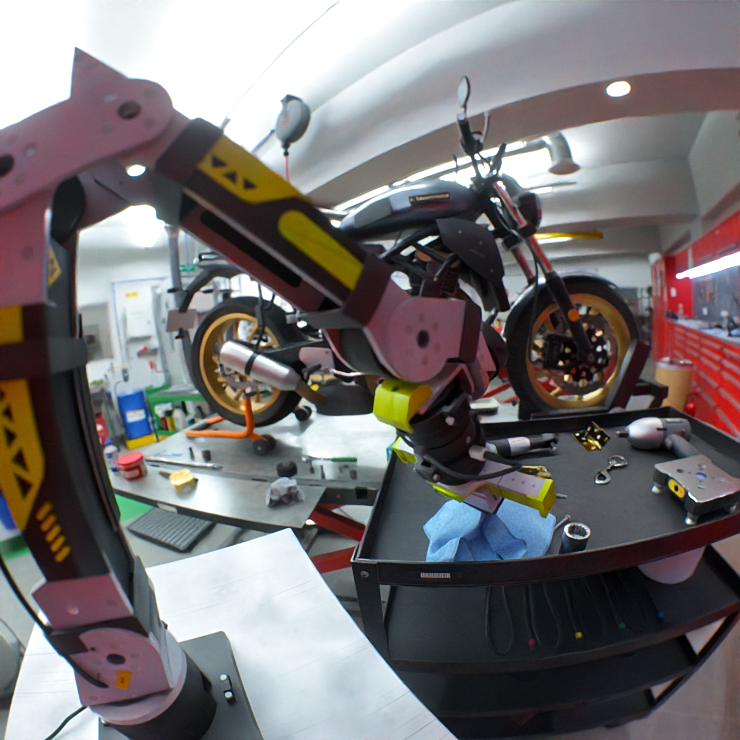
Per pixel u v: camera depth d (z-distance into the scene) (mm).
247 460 1128
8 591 822
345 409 1148
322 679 191
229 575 327
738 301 1493
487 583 297
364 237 1096
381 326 182
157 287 3897
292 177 2361
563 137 1948
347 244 161
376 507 439
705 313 2664
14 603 768
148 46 909
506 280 9338
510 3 854
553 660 306
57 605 85
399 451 350
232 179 122
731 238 1370
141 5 615
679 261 3088
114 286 3432
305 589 307
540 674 432
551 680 411
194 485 932
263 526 742
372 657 213
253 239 139
